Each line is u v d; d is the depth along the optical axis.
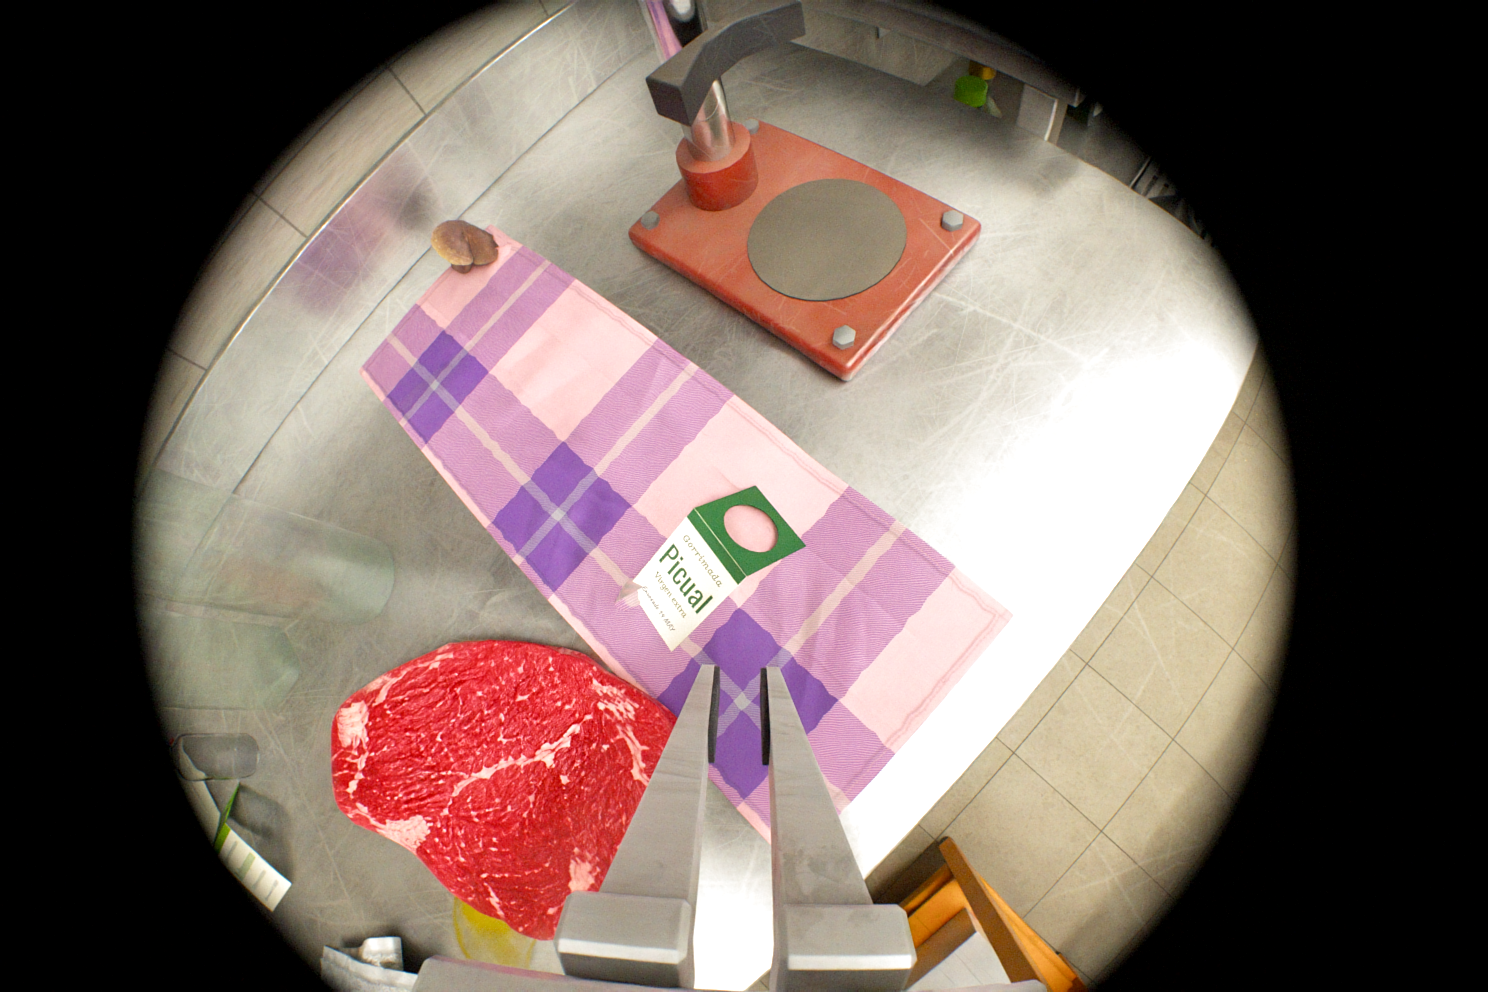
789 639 0.300
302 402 0.457
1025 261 0.319
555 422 0.374
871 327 0.314
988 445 0.299
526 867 0.290
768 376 0.343
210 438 0.408
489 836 0.298
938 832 1.018
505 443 0.381
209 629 0.426
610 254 0.401
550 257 0.416
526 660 0.319
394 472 0.404
